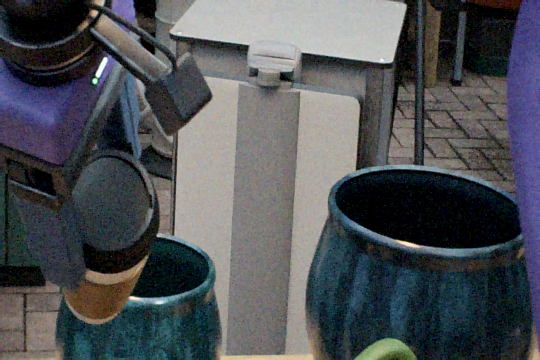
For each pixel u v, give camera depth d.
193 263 1.303
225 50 2.500
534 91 0.561
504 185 4.843
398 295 1.190
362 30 2.633
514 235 1.310
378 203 1.367
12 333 3.548
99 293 0.833
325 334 1.239
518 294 1.220
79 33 0.686
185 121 0.674
